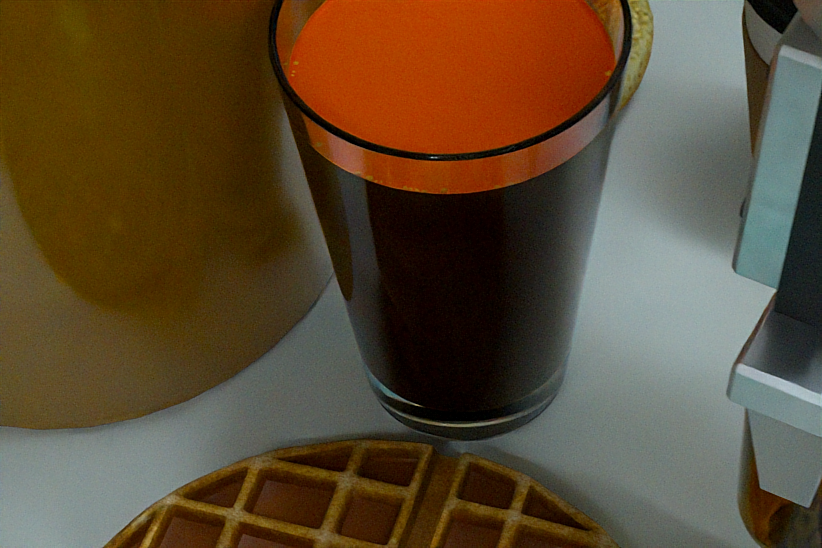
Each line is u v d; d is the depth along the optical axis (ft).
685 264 2.109
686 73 2.275
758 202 1.360
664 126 2.228
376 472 1.923
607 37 1.720
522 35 1.728
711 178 2.179
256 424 2.016
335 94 1.696
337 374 2.048
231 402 2.034
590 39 1.721
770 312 1.416
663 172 2.187
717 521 1.917
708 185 2.173
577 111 1.671
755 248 1.387
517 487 1.885
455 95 1.688
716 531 1.910
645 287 2.094
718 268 2.103
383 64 1.714
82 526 1.953
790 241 1.364
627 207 2.160
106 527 1.951
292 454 1.922
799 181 1.330
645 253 2.121
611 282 2.100
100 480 1.985
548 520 1.880
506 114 1.673
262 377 2.051
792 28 1.283
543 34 1.727
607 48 1.714
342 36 1.737
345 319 2.090
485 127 1.665
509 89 1.690
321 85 1.703
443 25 1.739
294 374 2.051
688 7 2.340
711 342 2.046
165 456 1.998
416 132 1.665
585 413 2.002
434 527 1.866
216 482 1.912
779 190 1.344
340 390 2.036
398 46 1.726
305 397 2.033
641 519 1.924
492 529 1.875
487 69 1.705
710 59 2.287
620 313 2.075
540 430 1.993
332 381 2.043
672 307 2.076
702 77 2.270
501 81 1.696
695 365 2.030
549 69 1.702
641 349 2.046
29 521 1.959
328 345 2.071
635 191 2.173
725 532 1.909
